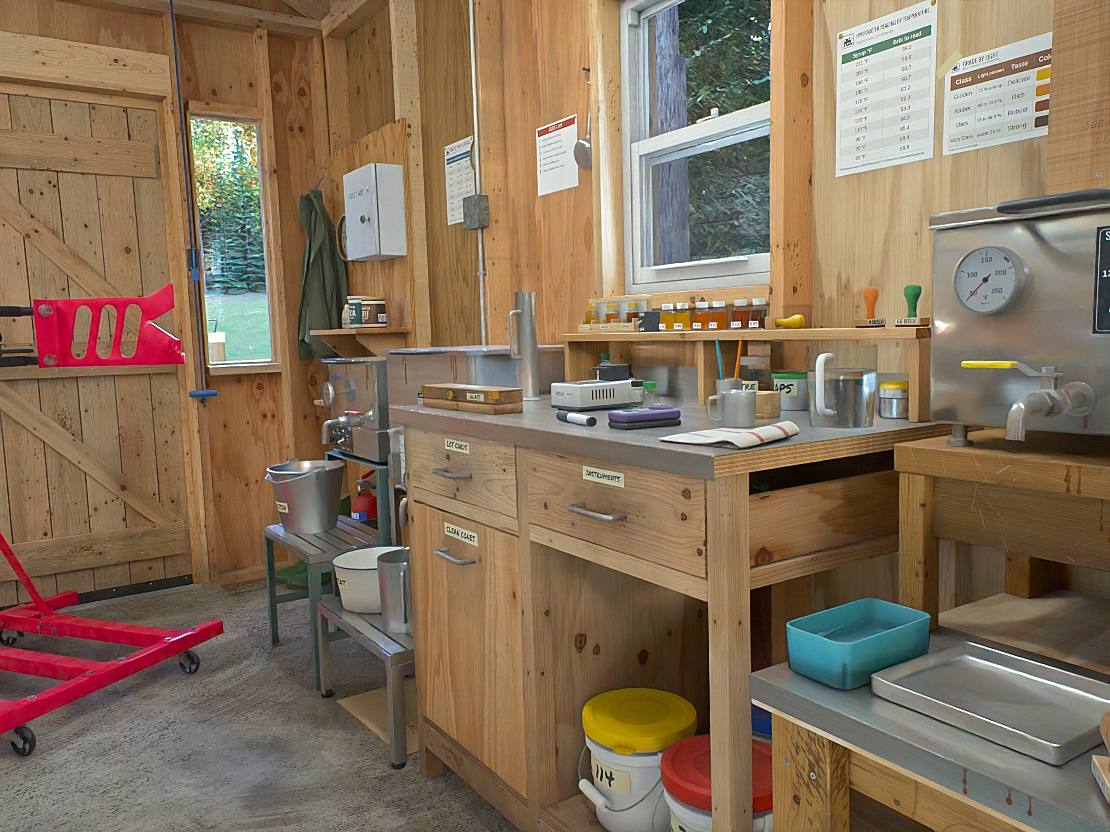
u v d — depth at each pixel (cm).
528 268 281.9
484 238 286.3
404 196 329.9
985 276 109.9
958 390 115.2
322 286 384.6
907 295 148.3
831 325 184.9
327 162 395.6
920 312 167.6
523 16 272.3
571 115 255.7
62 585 359.4
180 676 283.1
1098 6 129.6
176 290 373.0
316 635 265.8
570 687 172.4
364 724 243.1
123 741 239.4
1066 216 102.7
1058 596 136.6
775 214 183.9
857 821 162.2
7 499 347.0
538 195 273.3
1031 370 101.6
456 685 194.0
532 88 271.5
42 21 341.7
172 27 354.5
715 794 125.8
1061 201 98.5
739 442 120.5
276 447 400.9
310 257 383.8
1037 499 108.6
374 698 259.4
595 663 175.3
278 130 391.7
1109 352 100.0
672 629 186.1
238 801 206.4
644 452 127.6
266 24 377.5
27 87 340.0
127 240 363.2
